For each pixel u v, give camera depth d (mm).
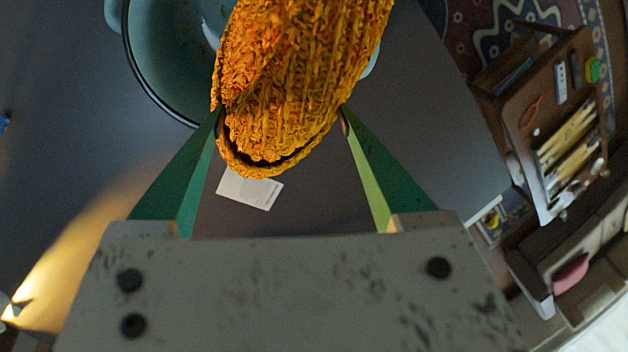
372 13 116
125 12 259
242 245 68
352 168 656
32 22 365
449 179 726
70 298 759
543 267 1858
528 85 903
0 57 374
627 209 1632
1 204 537
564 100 943
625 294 1863
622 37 1322
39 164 511
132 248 63
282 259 65
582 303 1902
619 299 1890
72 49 414
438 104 604
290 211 693
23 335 1202
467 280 61
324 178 658
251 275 61
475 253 67
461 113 625
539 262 1912
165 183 105
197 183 117
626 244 1809
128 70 461
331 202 699
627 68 1469
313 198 684
